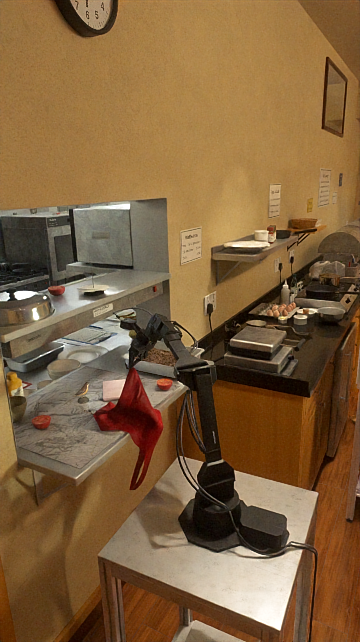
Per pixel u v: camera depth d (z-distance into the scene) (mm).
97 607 1894
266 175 3207
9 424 1362
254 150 2932
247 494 1347
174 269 2166
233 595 1019
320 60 4178
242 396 2147
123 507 2013
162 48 1846
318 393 2194
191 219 2260
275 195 3438
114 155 1653
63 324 1535
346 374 2989
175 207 2101
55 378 2081
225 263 2727
